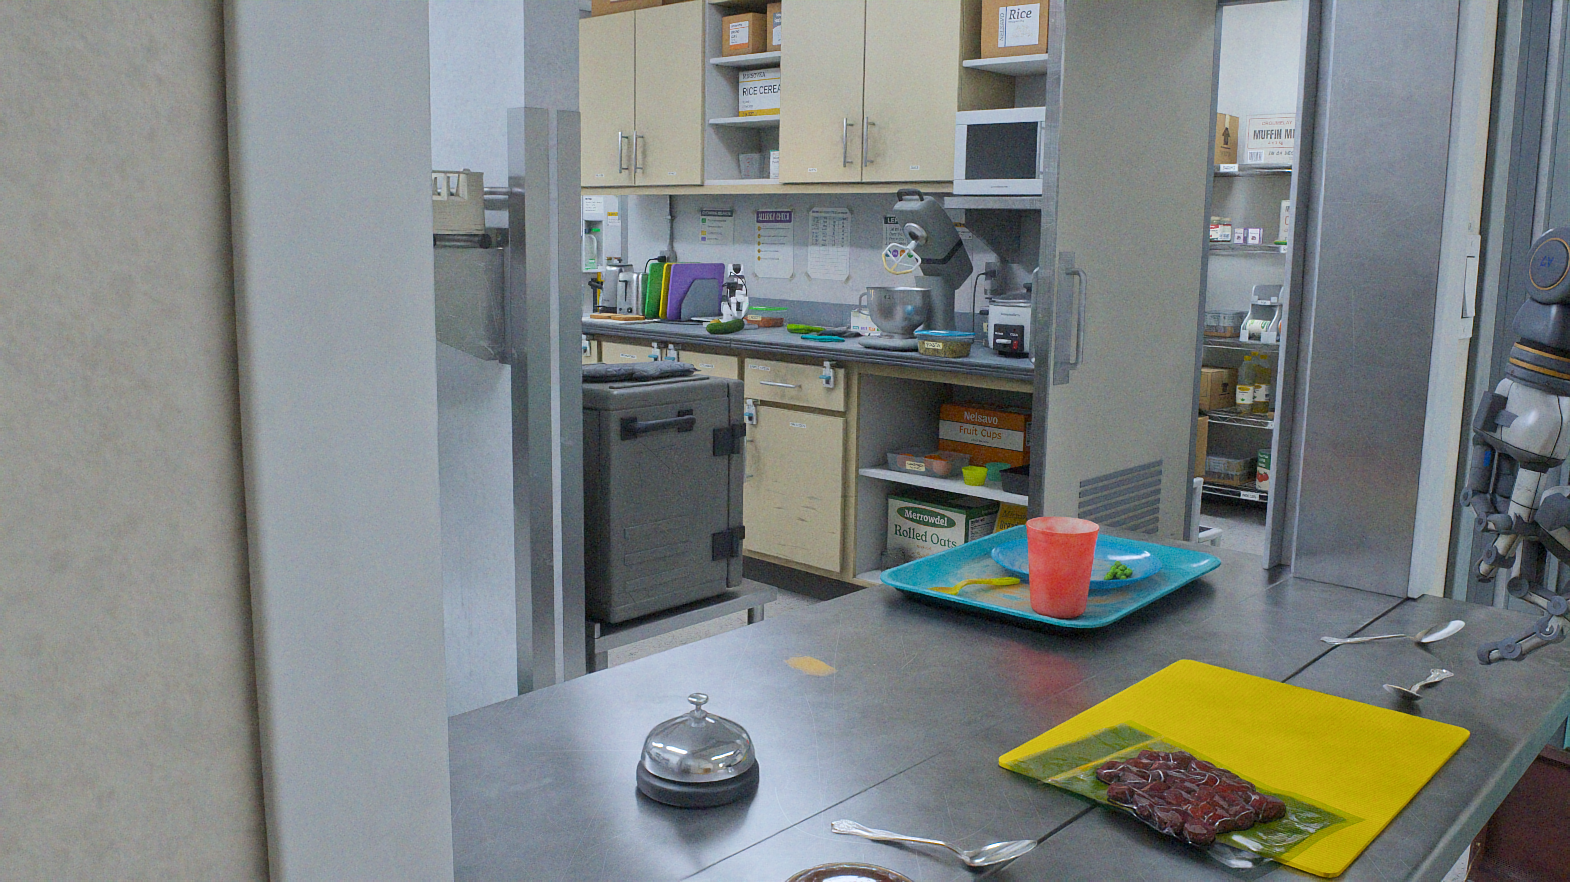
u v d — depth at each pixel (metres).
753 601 2.768
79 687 0.361
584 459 2.510
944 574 1.399
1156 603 1.315
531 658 2.324
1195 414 4.060
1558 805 2.094
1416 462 1.320
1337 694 1.056
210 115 0.369
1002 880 0.745
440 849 0.445
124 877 0.376
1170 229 3.703
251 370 0.376
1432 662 1.138
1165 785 0.841
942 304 4.200
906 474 4.147
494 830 0.796
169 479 0.373
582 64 5.322
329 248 0.388
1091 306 3.410
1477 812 0.856
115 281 0.355
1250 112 5.867
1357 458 1.362
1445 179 1.271
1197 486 4.479
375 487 0.410
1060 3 3.137
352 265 0.394
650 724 0.973
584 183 5.395
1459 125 1.258
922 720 0.991
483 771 0.882
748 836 0.795
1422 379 1.307
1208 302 6.111
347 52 0.384
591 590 2.540
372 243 0.399
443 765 0.442
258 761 0.405
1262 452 5.609
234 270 0.375
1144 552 1.444
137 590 0.370
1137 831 0.809
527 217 2.197
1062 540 1.218
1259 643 1.188
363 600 0.411
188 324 0.372
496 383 2.309
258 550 0.385
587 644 2.463
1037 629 1.223
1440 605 1.318
